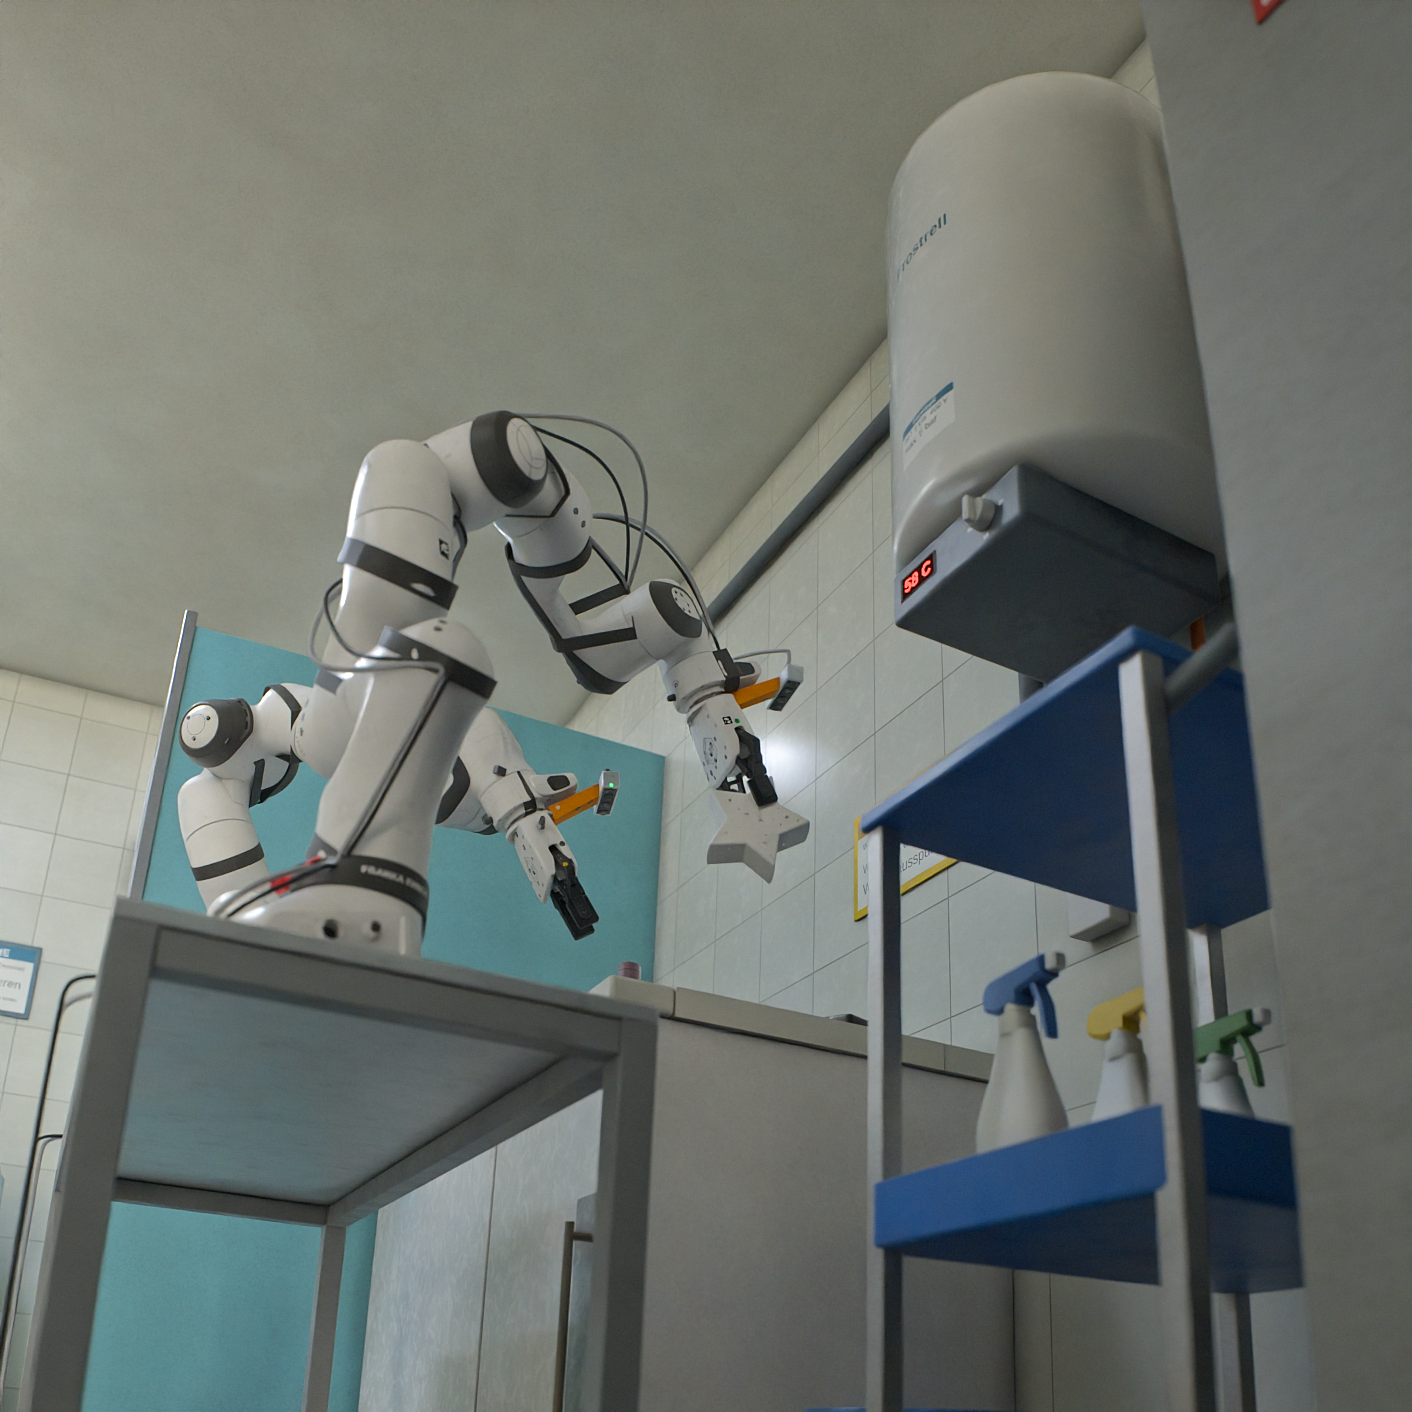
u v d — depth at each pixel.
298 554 3.283
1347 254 0.800
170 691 2.695
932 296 1.524
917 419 1.507
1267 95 0.885
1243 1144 0.880
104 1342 2.349
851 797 2.376
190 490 3.053
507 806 1.789
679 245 2.358
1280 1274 1.187
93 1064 0.902
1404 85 0.769
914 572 1.521
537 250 2.379
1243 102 0.907
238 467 2.975
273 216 2.310
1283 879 0.782
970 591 1.474
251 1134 1.606
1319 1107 0.733
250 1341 2.466
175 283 2.460
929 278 1.537
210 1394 2.410
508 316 2.535
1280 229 0.858
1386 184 0.776
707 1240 1.569
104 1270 2.379
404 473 1.296
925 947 2.085
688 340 2.580
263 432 2.863
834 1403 1.592
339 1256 2.058
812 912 2.437
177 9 1.916
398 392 2.741
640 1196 1.074
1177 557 1.448
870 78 2.017
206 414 2.810
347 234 2.350
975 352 1.442
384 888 1.177
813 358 2.610
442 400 2.761
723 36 1.959
